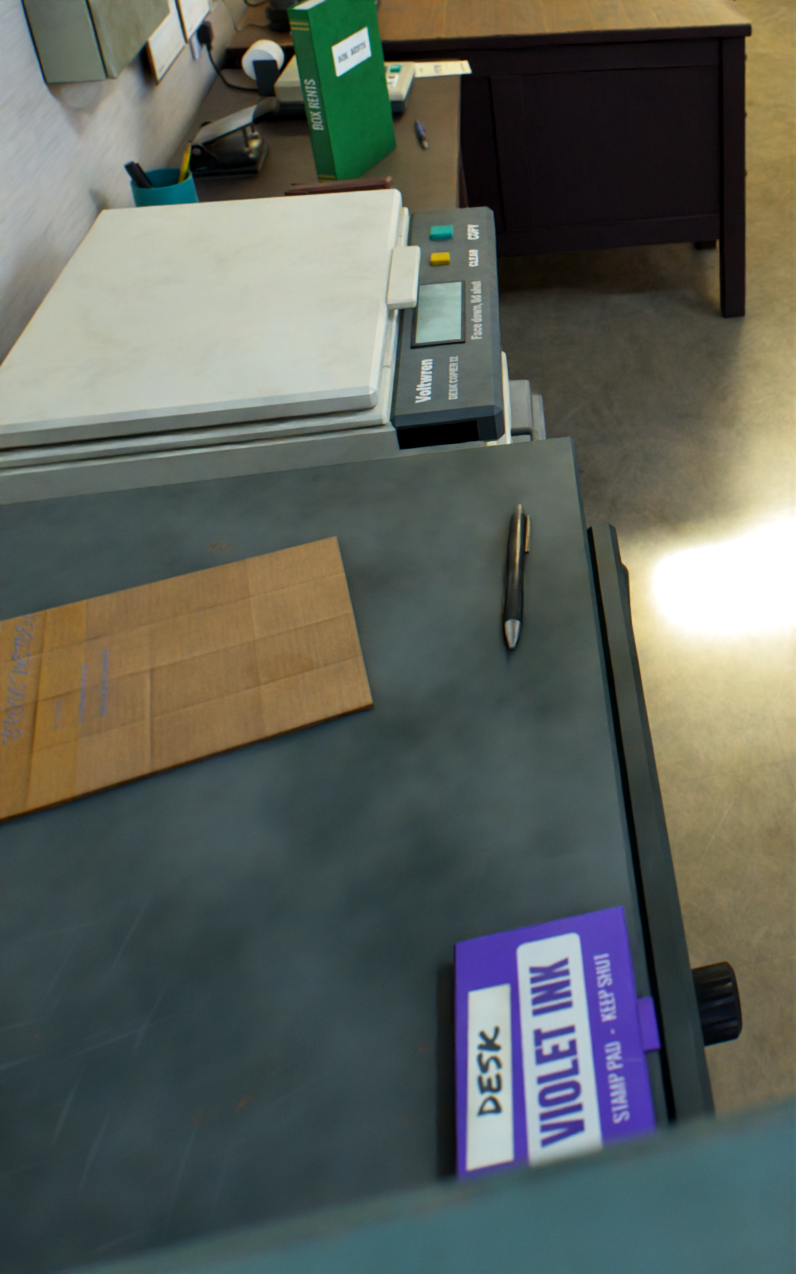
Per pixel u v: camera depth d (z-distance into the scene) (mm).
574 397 2740
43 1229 471
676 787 1801
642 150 2826
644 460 2531
